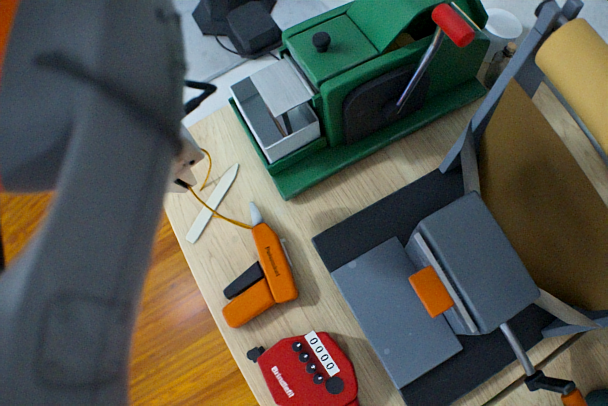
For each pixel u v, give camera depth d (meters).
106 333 0.129
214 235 0.550
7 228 1.477
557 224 0.349
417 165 0.573
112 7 0.107
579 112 0.293
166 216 1.480
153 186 0.144
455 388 0.485
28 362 0.097
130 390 1.320
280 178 0.544
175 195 0.565
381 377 0.504
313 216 0.556
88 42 0.104
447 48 0.459
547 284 0.391
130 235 0.134
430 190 0.547
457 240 0.392
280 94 0.449
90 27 0.103
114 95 0.112
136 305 0.153
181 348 1.361
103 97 0.111
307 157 0.551
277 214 0.556
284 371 0.470
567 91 0.291
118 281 0.132
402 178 0.569
